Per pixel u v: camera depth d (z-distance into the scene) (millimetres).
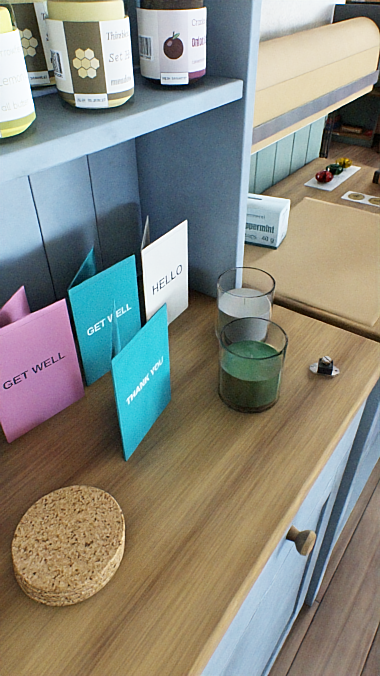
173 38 485
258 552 445
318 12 1044
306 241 929
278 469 517
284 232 925
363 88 1057
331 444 545
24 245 611
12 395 518
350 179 1188
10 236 589
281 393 606
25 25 446
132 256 588
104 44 409
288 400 597
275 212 858
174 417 575
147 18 482
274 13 910
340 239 936
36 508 455
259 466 520
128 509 480
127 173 715
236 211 663
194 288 792
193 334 703
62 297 699
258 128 753
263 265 858
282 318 733
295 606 1077
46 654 383
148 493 494
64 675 372
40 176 593
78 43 405
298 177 1202
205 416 576
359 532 1417
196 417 575
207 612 405
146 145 697
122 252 772
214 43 561
